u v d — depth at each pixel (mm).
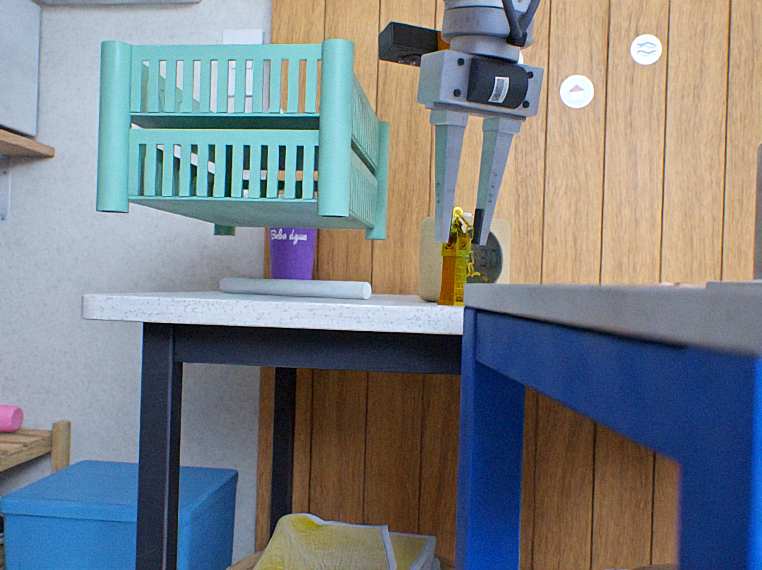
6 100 1238
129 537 1052
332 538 802
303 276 1136
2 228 1375
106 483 1163
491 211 634
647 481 1168
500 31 572
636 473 1170
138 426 1343
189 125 669
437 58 584
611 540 1174
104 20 1351
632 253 1171
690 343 190
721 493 171
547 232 1187
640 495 1169
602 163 1177
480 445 457
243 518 1319
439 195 619
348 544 789
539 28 1189
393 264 1217
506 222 760
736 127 1152
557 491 1185
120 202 628
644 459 1168
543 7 1188
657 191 1166
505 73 582
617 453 1173
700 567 179
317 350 644
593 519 1178
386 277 1218
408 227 1214
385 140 904
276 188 618
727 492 169
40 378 1366
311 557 750
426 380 1210
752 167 1149
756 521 158
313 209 677
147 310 609
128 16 1346
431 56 594
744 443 163
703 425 180
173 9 1336
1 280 1375
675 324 196
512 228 1194
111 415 1349
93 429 1353
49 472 1363
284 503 1131
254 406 1316
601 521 1176
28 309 1369
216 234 926
